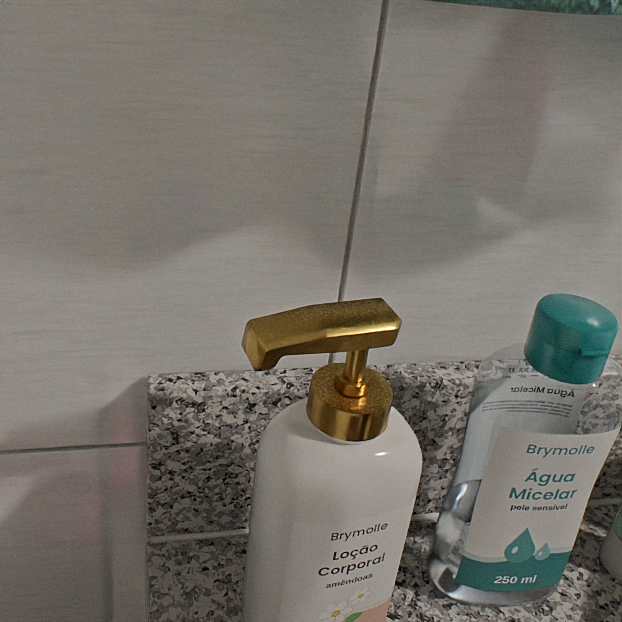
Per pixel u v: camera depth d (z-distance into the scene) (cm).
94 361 35.1
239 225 33.0
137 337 34.9
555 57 31.8
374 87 31.2
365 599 31.0
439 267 36.0
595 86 32.8
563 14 31.0
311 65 30.1
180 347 35.6
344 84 30.7
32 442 36.7
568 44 31.6
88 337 34.4
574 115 33.3
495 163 33.8
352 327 25.9
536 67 31.9
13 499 38.3
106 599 43.1
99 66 28.6
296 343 25.2
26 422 36.1
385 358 38.2
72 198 31.0
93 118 29.6
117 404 36.5
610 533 38.8
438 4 29.8
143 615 44.4
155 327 34.8
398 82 31.1
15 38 27.6
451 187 34.0
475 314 37.8
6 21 27.3
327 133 31.6
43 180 30.4
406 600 36.2
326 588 29.8
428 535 40.2
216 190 32.0
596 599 37.1
